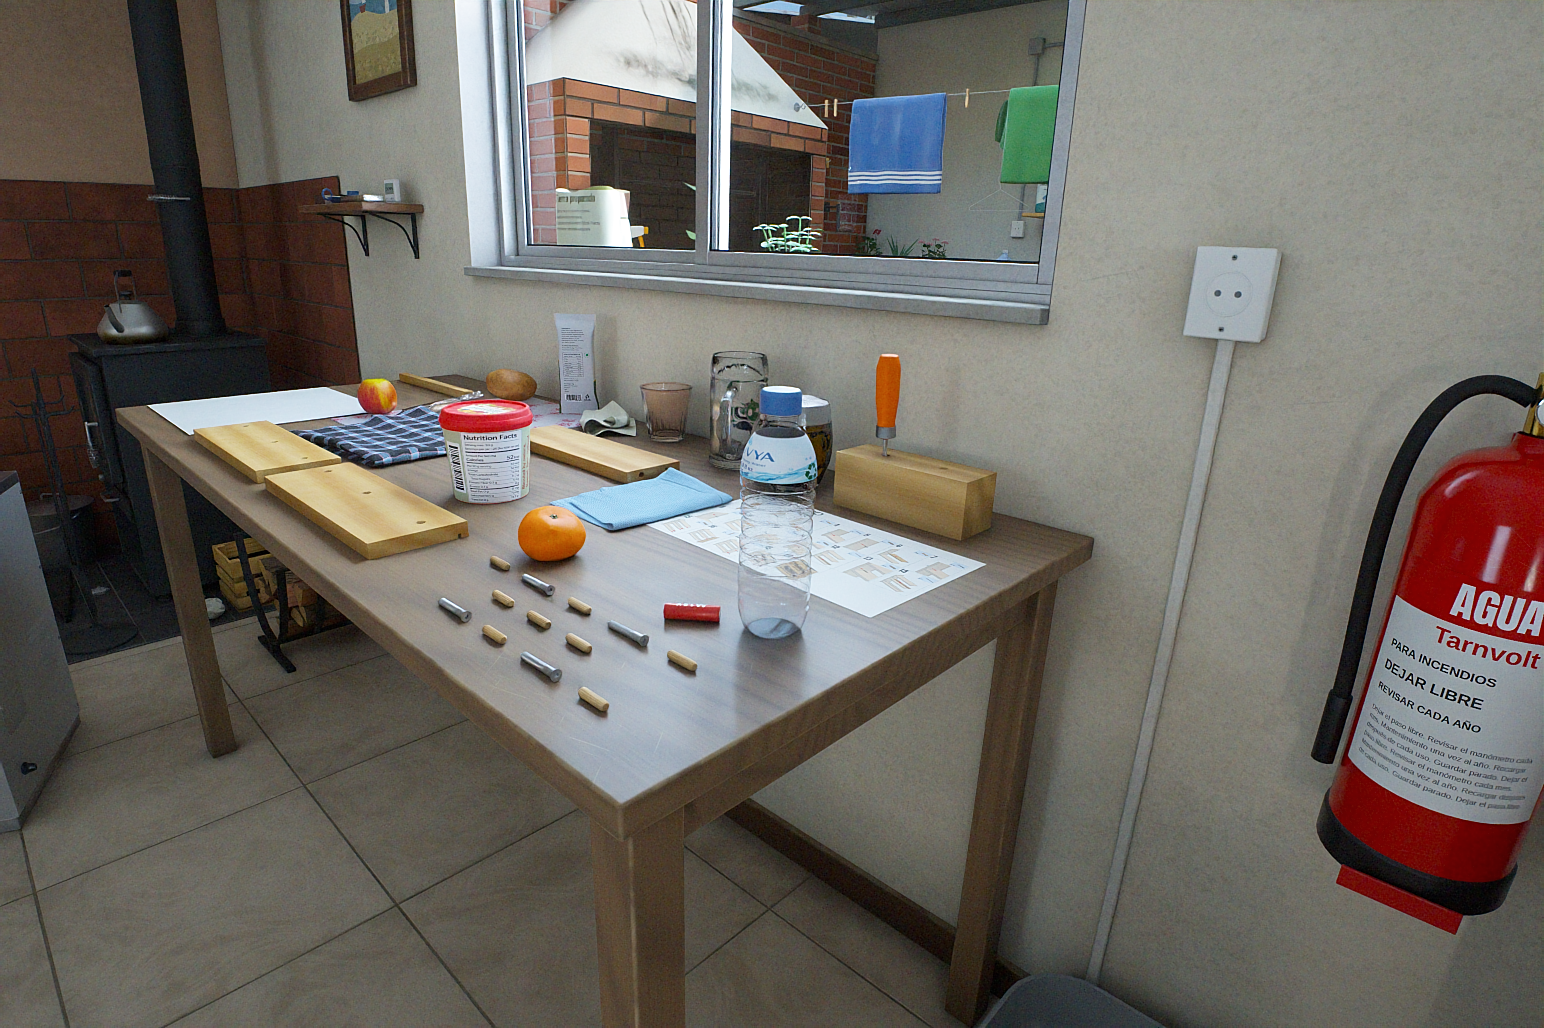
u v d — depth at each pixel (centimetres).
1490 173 66.1
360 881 140.0
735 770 54.8
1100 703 101.4
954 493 92.9
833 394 120.6
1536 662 58.4
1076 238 91.6
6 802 144.7
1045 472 100.2
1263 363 81.2
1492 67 64.5
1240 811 91.9
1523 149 64.3
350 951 125.7
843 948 130.4
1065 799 107.6
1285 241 77.6
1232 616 88.3
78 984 116.5
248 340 240.4
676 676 62.1
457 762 174.0
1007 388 101.3
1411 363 72.7
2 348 251.8
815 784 141.3
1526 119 63.7
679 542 90.2
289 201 255.4
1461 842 63.8
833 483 115.1
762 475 63.3
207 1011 114.0
